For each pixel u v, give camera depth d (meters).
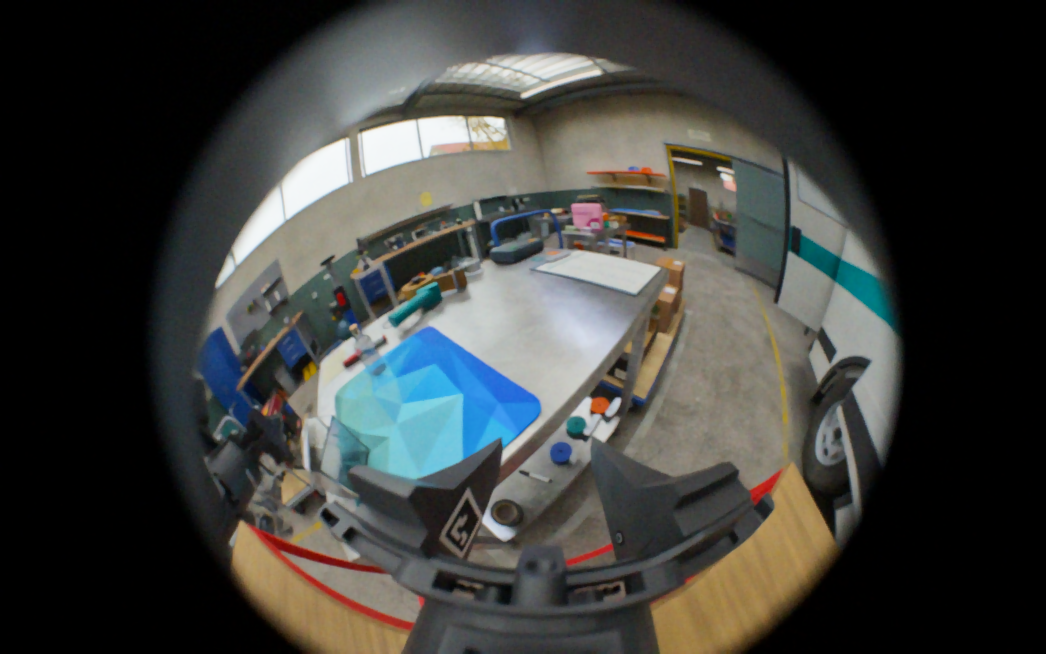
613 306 0.386
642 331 0.614
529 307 0.431
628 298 0.401
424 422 0.243
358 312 2.923
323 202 1.619
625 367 0.976
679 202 6.908
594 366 0.277
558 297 0.446
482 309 0.461
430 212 3.199
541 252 0.758
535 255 0.735
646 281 0.443
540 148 4.061
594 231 1.403
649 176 2.881
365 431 0.234
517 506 0.613
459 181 3.269
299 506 0.478
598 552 0.466
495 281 0.585
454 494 0.060
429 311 0.513
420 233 3.029
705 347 1.321
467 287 0.591
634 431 0.999
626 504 0.057
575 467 0.747
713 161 3.411
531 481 0.731
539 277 0.553
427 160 2.598
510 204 4.311
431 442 0.218
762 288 1.868
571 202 4.706
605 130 2.683
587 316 0.373
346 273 2.525
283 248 1.343
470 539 0.062
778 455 0.376
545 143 3.861
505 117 3.013
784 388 0.656
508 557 0.579
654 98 1.221
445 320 0.454
